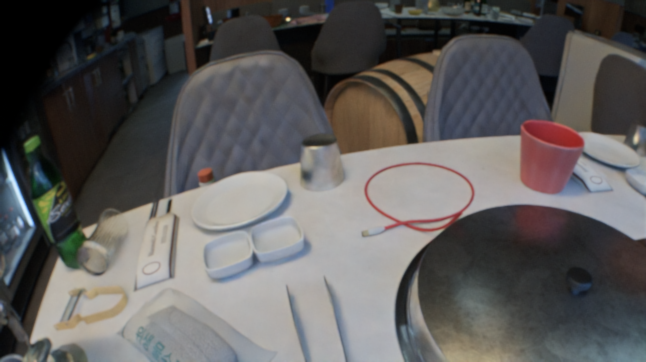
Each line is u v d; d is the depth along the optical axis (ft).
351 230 1.726
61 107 5.178
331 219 1.776
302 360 1.263
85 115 6.529
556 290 1.368
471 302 1.308
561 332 1.242
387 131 5.036
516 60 3.231
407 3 10.780
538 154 1.861
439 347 1.184
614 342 1.226
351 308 1.425
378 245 1.665
